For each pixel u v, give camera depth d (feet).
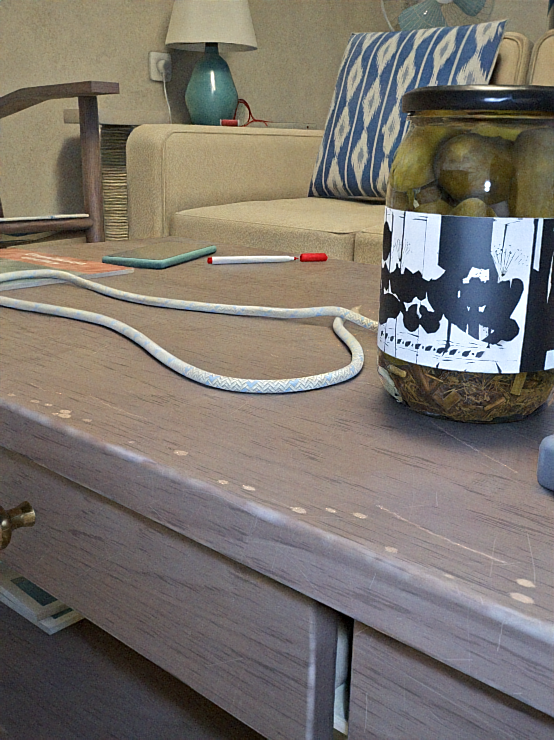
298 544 0.958
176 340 1.813
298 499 1.021
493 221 1.175
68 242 7.892
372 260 4.807
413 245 1.243
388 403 1.408
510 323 1.215
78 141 7.754
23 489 1.524
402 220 1.258
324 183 6.643
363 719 1.037
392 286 1.299
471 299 1.210
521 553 0.900
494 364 1.232
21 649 2.289
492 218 1.173
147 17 8.055
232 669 1.200
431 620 0.846
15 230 4.573
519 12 10.137
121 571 1.352
